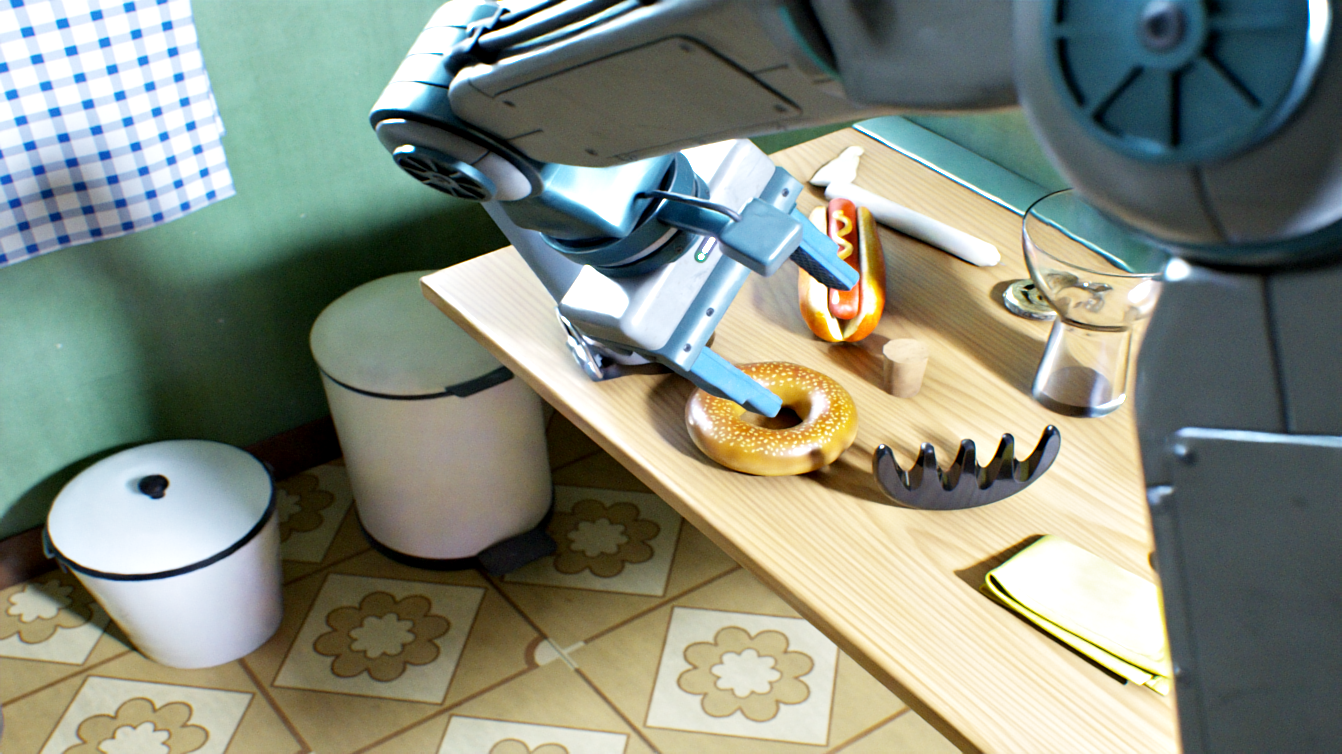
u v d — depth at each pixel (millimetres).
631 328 622
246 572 1666
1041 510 882
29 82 1409
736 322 1040
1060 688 775
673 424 953
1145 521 873
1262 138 245
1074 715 761
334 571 1887
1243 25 241
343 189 1795
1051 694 772
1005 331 1025
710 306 650
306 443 2009
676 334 640
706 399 922
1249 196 253
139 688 1740
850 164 1203
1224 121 250
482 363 1669
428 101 536
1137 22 257
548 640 1788
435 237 1923
